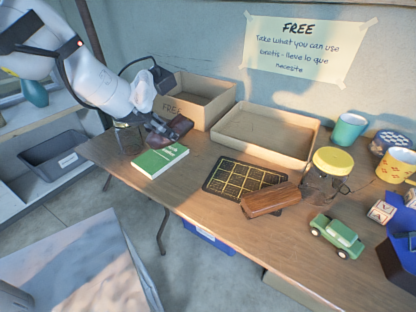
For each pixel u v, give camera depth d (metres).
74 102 1.415
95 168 1.756
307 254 0.469
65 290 0.433
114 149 0.764
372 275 0.436
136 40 1.206
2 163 1.440
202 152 0.748
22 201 1.330
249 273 1.129
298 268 0.446
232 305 1.019
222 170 0.672
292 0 0.691
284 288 1.009
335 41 0.704
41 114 1.289
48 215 1.416
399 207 0.562
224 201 0.582
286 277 0.435
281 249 0.478
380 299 0.404
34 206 1.443
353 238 0.450
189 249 1.231
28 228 1.344
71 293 0.428
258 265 1.160
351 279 0.430
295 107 0.912
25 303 0.391
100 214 0.571
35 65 0.255
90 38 0.980
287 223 0.528
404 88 0.677
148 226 1.348
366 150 0.753
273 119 0.916
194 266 1.158
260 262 0.461
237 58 0.931
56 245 0.505
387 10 0.601
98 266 0.467
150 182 0.638
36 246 0.504
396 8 0.589
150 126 0.471
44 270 0.463
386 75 0.683
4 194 1.233
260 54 0.864
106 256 0.484
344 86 0.763
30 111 1.320
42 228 1.343
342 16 0.661
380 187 0.619
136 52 1.262
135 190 1.579
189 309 1.008
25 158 1.498
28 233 1.318
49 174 1.456
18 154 1.458
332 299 0.404
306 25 0.723
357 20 0.647
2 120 1.165
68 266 0.468
